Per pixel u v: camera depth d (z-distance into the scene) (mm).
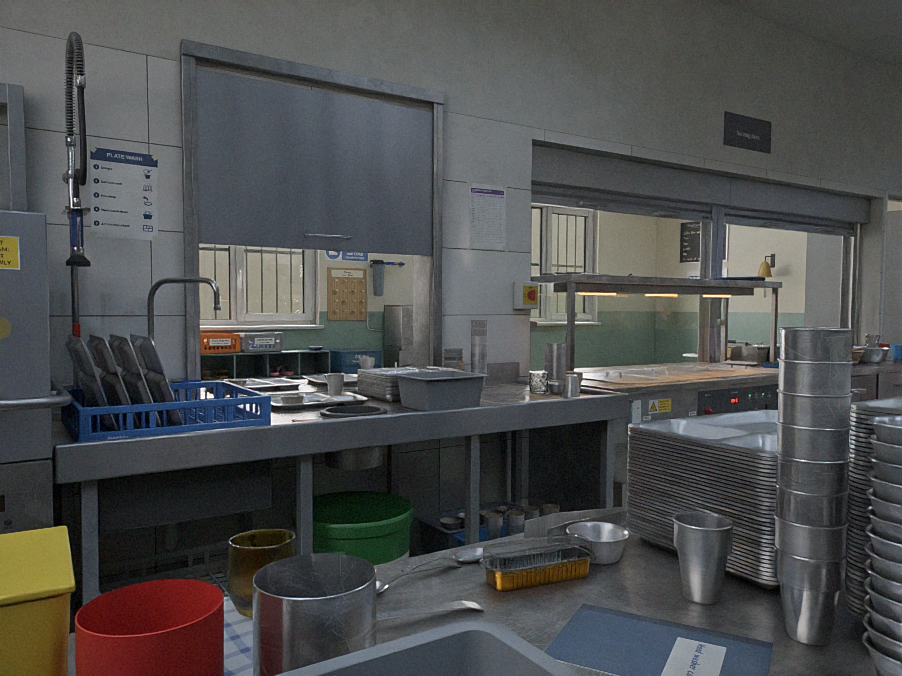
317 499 2564
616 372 3429
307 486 2136
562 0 3474
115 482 1911
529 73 3383
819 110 4717
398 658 545
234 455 1970
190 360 2559
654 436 1042
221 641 558
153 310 2435
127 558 2505
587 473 3150
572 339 3256
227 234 2619
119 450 1810
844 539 760
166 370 2546
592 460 3121
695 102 4043
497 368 3327
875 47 4843
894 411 765
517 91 3349
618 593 903
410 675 550
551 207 7543
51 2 2308
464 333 3246
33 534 697
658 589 917
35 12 2286
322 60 2815
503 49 3294
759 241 7280
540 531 1118
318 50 2804
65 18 2331
